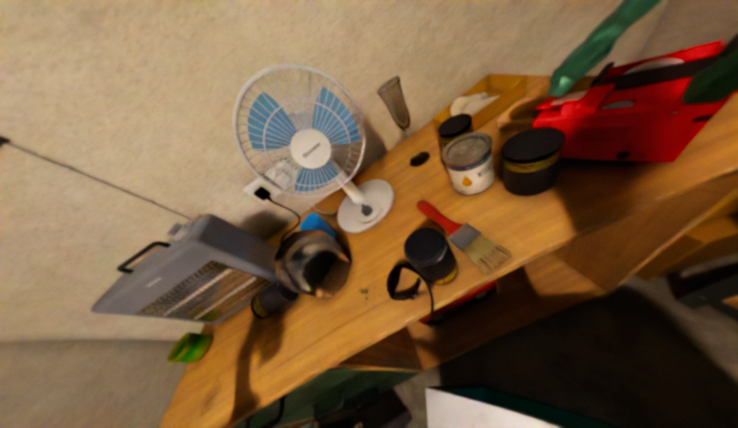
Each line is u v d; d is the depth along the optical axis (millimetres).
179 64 468
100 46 436
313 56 513
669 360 723
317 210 743
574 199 332
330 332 422
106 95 476
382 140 705
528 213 354
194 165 598
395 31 528
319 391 580
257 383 447
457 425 345
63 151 521
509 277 950
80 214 614
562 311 877
